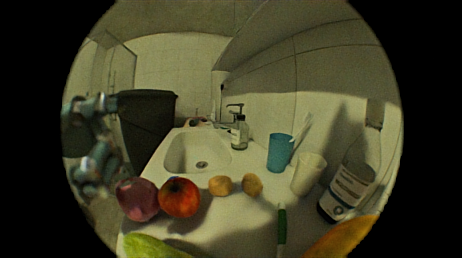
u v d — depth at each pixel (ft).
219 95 3.379
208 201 0.504
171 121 2.866
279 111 1.018
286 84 0.867
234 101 2.181
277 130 1.073
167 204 0.292
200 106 5.114
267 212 0.418
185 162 1.549
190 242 0.226
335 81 0.403
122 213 1.088
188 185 0.403
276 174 0.754
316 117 0.618
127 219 0.180
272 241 0.236
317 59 0.482
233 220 0.383
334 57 0.337
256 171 0.815
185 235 0.258
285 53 0.768
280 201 0.463
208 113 5.385
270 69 1.036
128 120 1.622
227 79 2.493
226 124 1.489
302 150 0.763
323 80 0.496
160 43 3.175
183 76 4.327
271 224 0.336
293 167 0.822
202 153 1.914
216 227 0.336
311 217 0.297
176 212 0.295
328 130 0.522
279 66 0.896
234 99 2.171
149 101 2.066
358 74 0.207
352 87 0.285
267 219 0.372
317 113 0.605
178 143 1.760
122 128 1.550
